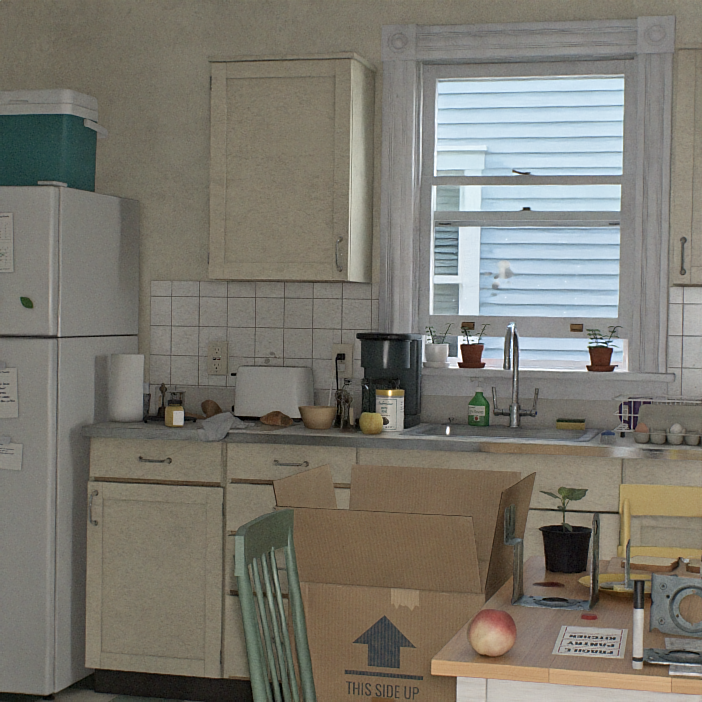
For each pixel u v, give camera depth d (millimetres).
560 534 3280
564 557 3285
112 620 5109
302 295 5538
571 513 4703
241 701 5075
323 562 3332
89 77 5738
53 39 5772
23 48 5804
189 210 5648
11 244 4984
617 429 5245
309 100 5194
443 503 3761
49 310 4961
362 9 5464
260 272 5243
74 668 5184
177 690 5132
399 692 3328
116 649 5108
